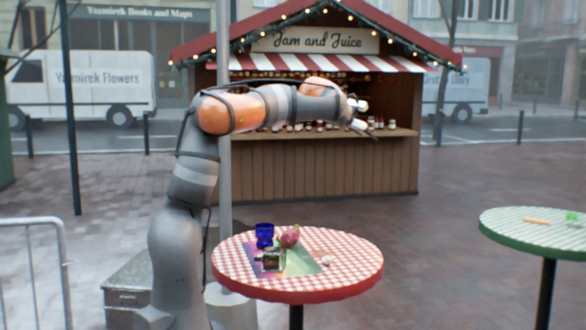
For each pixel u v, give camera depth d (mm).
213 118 1348
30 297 3772
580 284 4089
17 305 3635
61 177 8168
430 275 4270
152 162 9633
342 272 1768
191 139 1433
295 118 1520
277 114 1482
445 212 6261
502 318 3508
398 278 4203
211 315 3085
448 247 4975
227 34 2912
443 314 3568
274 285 1654
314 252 1965
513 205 6626
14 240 5058
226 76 2952
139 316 1434
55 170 8755
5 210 6163
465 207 6513
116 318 3262
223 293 3215
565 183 8030
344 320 3475
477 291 3956
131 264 3584
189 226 1428
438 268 4428
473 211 6314
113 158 10053
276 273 1752
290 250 1983
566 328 3366
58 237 2268
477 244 5070
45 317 3463
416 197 7027
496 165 9625
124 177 8214
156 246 1388
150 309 1460
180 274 1404
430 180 8183
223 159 3041
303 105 1513
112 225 5605
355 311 3608
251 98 1410
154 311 1449
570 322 3450
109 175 8370
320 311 3604
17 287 3948
